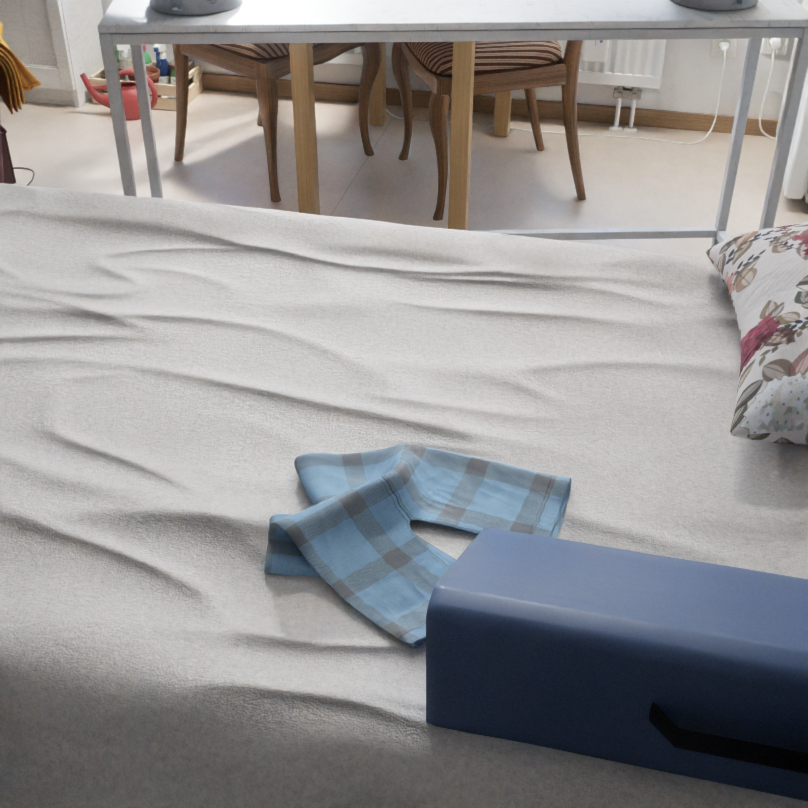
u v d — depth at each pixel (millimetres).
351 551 1090
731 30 2325
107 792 936
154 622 1019
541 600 854
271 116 3192
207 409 1311
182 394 1336
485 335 1448
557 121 3917
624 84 3727
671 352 1416
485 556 979
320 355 1408
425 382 1359
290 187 3456
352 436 1269
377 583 1068
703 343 1434
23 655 968
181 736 926
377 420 1294
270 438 1265
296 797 905
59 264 1603
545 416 1302
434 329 1460
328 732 907
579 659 827
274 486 1195
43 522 1146
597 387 1351
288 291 1541
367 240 1630
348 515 1107
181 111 3483
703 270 1559
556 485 1182
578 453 1244
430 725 917
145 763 932
